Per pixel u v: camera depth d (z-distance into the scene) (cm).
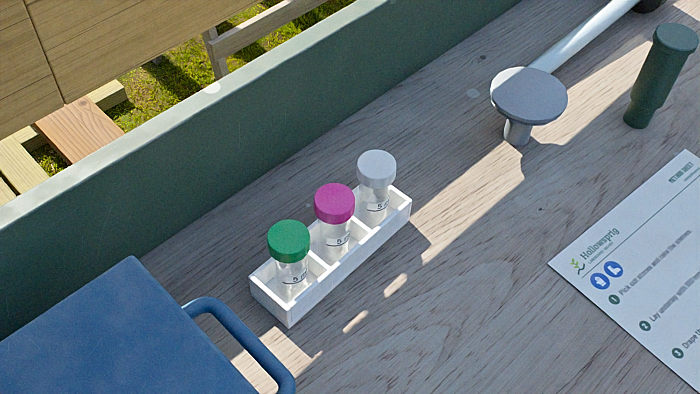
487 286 58.2
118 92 192.1
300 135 65.6
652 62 64.0
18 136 180.3
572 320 56.4
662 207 63.6
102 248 54.8
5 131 42.9
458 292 57.8
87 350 42.3
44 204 47.8
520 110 62.8
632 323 56.2
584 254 60.2
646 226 62.2
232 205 63.0
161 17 46.4
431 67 75.2
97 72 45.3
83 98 183.3
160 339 42.9
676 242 61.2
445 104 71.7
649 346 55.0
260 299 56.0
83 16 42.0
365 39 63.8
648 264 59.7
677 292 58.1
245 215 62.3
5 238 47.0
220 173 60.1
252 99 57.2
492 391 52.5
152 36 46.8
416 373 53.3
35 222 48.1
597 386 52.9
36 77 42.2
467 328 55.8
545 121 62.6
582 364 54.0
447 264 59.5
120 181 51.8
